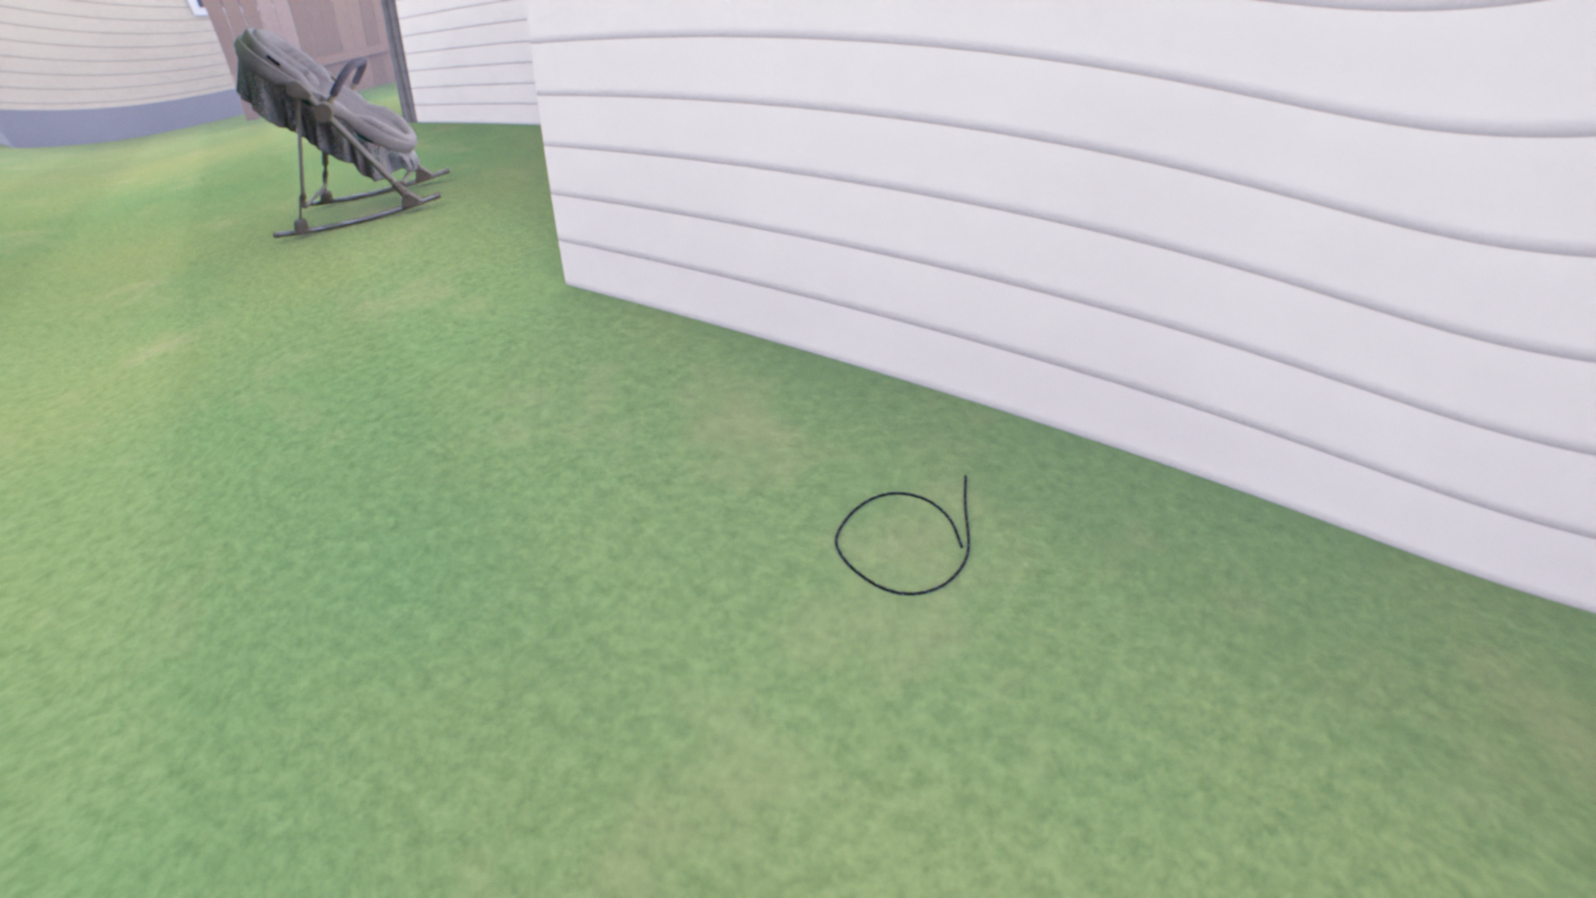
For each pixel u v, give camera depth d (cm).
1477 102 62.9
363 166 224.6
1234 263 87.4
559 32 129.3
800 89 110.0
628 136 134.7
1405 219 71.7
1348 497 93.0
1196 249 89.6
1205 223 87.1
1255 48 72.0
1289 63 70.7
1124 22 79.1
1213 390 98.3
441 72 380.3
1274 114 74.7
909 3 92.9
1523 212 65.1
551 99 140.3
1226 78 75.8
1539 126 61.5
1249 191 81.4
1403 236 72.7
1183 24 75.2
